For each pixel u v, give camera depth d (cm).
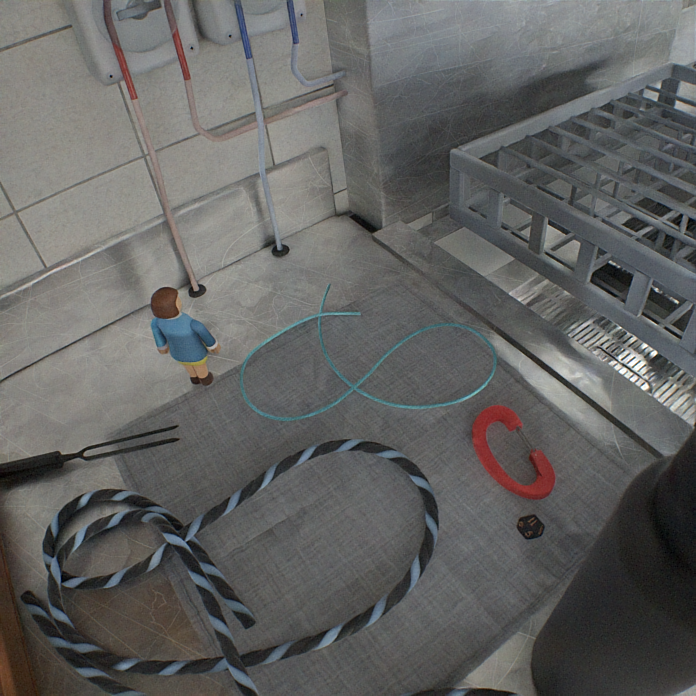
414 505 44.4
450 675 34.8
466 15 60.2
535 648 33.7
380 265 67.0
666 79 82.4
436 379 53.5
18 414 56.3
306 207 72.1
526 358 54.1
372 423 50.7
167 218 59.6
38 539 45.3
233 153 64.0
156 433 51.6
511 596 38.2
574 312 82.7
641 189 59.0
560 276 59.7
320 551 42.5
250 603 40.0
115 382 58.1
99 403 56.2
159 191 56.0
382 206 70.3
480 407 50.5
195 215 63.6
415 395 52.4
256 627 38.6
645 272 49.3
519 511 42.8
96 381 58.5
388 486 45.8
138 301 65.5
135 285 64.1
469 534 42.0
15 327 57.8
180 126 58.4
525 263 63.7
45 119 49.9
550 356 53.9
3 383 59.9
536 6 65.0
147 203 61.3
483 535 41.8
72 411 55.8
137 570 41.5
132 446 51.7
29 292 56.7
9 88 46.4
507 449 47.0
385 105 61.4
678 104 91.9
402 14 55.6
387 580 40.2
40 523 46.5
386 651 36.5
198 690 35.7
